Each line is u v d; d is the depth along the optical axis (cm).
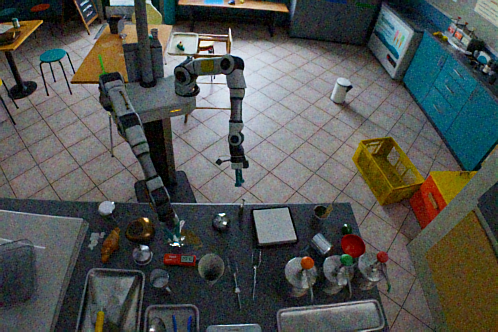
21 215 120.9
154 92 146.2
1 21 438.6
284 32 495.7
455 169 307.2
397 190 247.8
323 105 358.2
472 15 326.2
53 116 295.4
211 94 348.3
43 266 107.2
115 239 118.6
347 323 108.0
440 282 183.9
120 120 114.3
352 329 106.4
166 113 143.1
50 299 99.0
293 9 451.4
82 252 116.0
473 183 167.6
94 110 308.3
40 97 314.9
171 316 103.8
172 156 202.0
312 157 294.8
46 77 342.8
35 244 112.9
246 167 130.8
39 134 275.3
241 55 421.3
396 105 380.2
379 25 444.3
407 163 273.4
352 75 419.9
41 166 248.9
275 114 335.2
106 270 110.2
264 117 329.4
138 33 129.3
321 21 458.9
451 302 169.6
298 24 460.8
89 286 100.9
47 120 290.2
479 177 162.9
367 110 362.9
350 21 460.7
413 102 392.1
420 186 258.5
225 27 484.2
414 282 211.9
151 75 147.1
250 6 446.0
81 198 232.5
